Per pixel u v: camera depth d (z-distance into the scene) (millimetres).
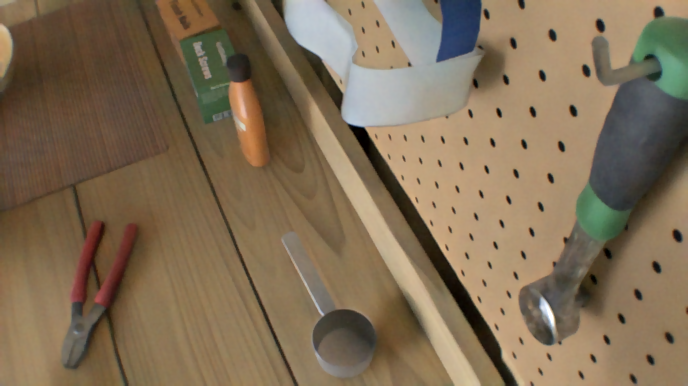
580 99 295
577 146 311
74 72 880
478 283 493
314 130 787
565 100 307
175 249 715
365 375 628
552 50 302
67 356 627
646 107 212
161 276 696
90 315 656
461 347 567
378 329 655
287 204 747
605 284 328
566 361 398
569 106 306
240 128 734
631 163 231
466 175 446
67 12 960
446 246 530
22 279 695
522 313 352
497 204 417
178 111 835
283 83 858
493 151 396
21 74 883
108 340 652
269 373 631
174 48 906
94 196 760
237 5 957
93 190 765
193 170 778
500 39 342
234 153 792
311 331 656
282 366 635
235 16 942
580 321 365
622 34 252
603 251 320
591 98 287
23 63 897
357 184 691
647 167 228
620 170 237
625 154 230
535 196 367
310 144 797
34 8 978
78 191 765
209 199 753
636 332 315
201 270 699
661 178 261
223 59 801
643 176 232
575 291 315
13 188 765
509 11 324
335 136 711
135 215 742
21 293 685
